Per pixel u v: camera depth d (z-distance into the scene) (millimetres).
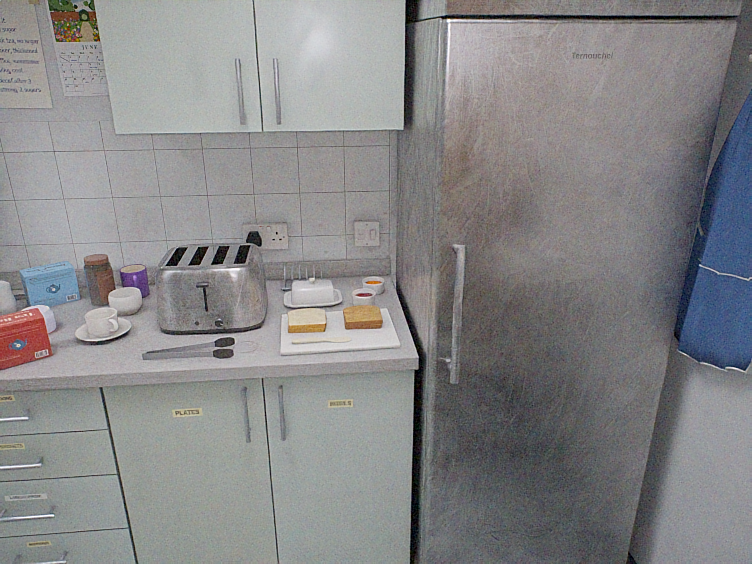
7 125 1812
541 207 1337
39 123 1819
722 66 1261
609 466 1641
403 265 1889
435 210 1341
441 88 1228
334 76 1554
